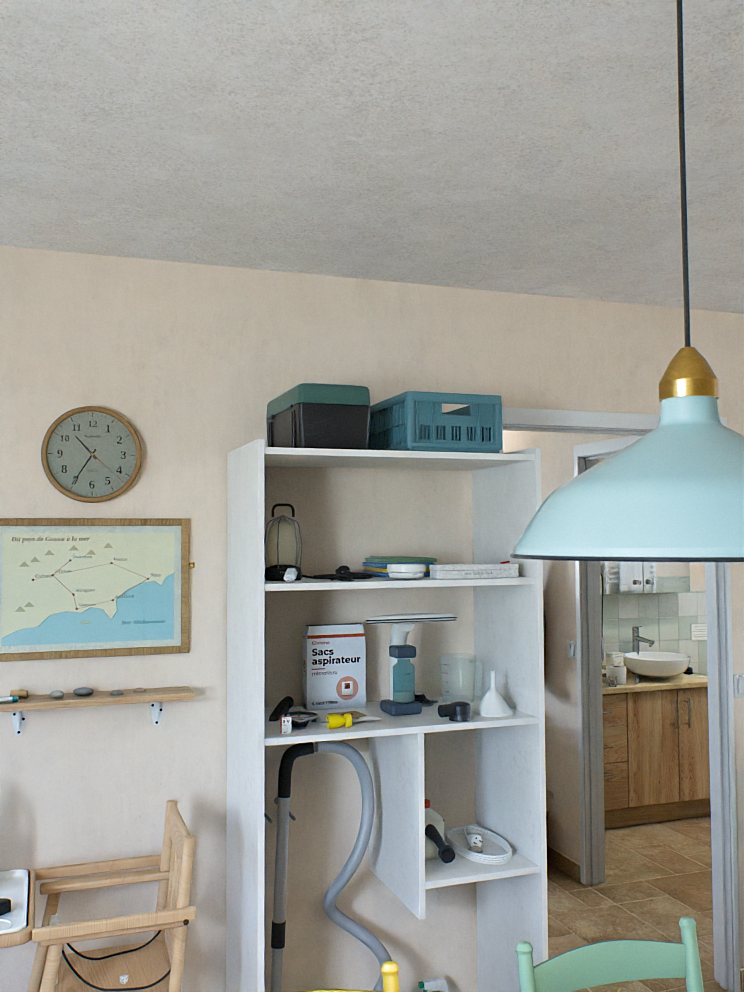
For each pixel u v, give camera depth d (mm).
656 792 5336
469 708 2644
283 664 2886
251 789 2465
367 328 3032
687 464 957
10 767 2611
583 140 1977
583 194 2291
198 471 2826
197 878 2768
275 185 2221
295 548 2635
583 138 1967
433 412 2634
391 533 3026
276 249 2716
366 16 1500
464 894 3052
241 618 2613
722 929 3425
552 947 3765
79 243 2651
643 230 2565
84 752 2678
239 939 2591
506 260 2838
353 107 1819
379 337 3045
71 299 2726
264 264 2866
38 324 2692
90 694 2643
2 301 2662
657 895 4301
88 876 2666
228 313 2880
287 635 2894
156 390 2796
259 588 2422
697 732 5449
